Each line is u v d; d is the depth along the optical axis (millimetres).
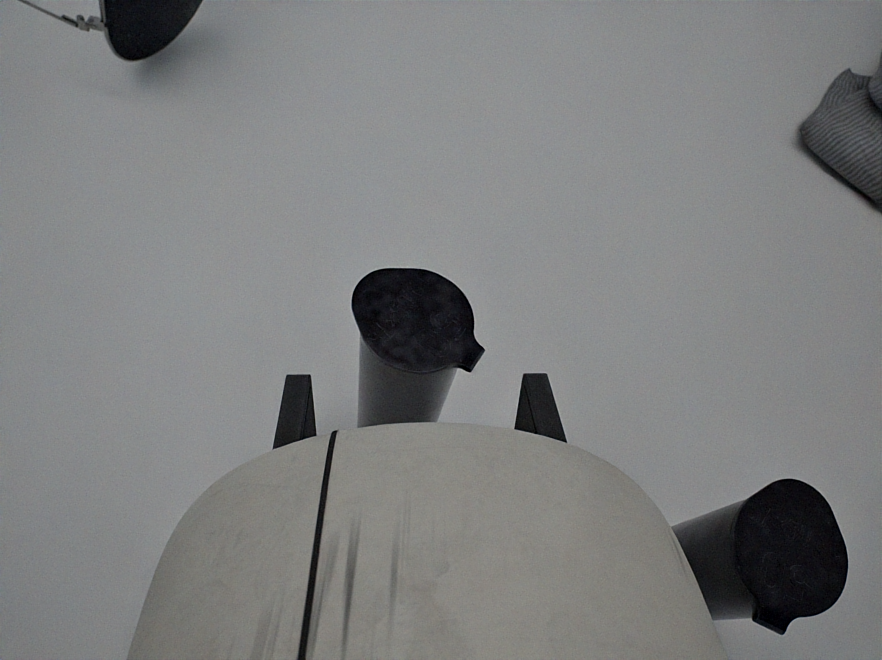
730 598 127
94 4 268
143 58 256
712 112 285
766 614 117
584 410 220
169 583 77
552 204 254
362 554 69
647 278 245
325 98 262
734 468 218
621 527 79
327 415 209
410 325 132
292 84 263
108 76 253
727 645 195
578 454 89
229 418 205
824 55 310
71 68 253
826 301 251
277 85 262
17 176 231
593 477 85
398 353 129
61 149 237
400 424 88
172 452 198
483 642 61
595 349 230
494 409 216
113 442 197
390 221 241
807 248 260
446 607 64
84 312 213
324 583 67
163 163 240
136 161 239
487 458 81
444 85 272
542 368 225
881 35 322
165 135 245
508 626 63
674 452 218
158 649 69
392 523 72
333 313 224
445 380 140
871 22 325
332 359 217
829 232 265
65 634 175
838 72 306
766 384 232
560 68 284
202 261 226
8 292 213
